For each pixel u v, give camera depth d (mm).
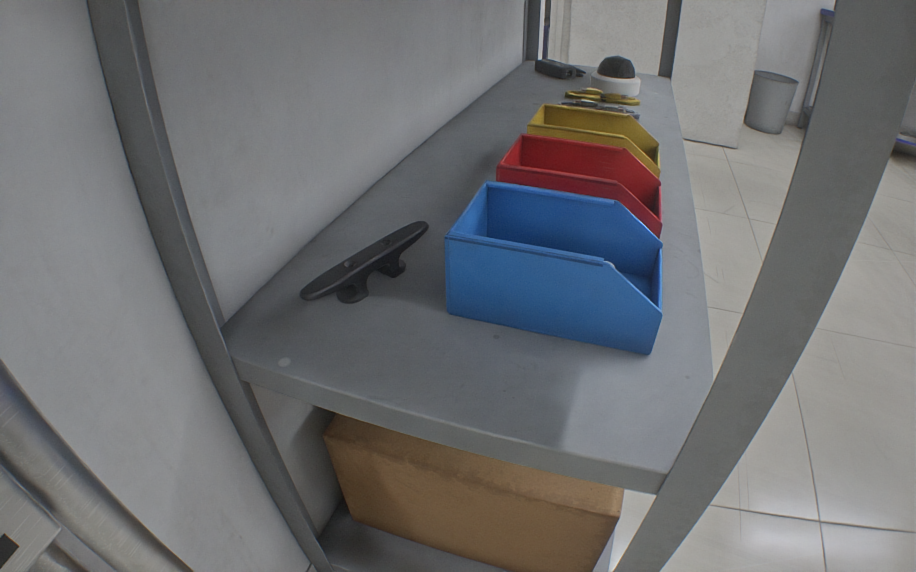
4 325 212
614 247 440
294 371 353
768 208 1729
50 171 226
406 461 506
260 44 371
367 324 398
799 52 2464
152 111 284
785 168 2090
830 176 159
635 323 355
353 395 337
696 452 261
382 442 525
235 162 379
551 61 1140
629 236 429
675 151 730
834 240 171
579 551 510
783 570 660
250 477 469
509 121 825
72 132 234
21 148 205
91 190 256
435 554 615
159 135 295
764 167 2080
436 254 483
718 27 1966
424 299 425
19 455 134
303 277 451
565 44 2313
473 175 636
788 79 2470
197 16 300
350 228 525
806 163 160
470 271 377
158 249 316
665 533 316
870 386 979
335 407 352
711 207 1717
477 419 321
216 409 407
